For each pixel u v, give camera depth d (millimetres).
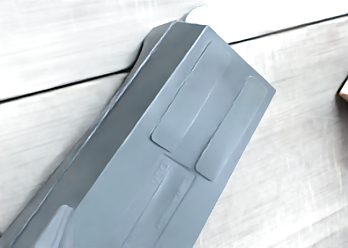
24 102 203
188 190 176
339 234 327
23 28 199
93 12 214
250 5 260
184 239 178
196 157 176
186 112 170
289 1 275
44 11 203
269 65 273
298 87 288
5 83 198
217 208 267
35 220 166
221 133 179
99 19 216
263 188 284
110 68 222
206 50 170
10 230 186
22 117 204
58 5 205
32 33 201
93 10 214
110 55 221
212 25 245
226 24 253
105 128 173
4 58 197
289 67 281
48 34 205
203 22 242
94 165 162
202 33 170
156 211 170
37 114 207
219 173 181
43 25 203
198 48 170
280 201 293
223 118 179
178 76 167
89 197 155
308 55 288
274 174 287
